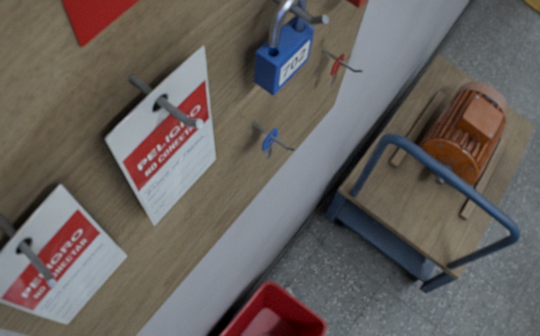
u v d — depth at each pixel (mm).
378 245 1724
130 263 402
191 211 461
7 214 205
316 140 916
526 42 2433
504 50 2383
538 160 2098
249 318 1621
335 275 1818
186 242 515
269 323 1721
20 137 184
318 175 1280
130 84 237
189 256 565
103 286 377
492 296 1804
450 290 1811
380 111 1668
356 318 1749
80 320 376
